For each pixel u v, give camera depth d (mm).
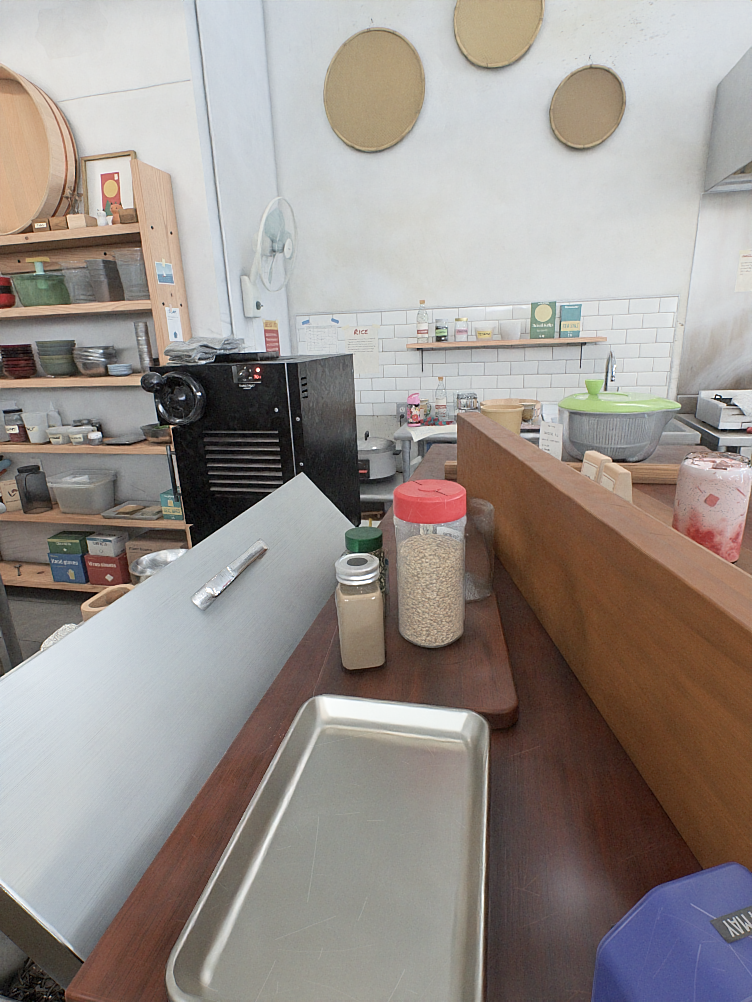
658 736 387
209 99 2382
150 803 431
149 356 2495
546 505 594
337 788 394
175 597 588
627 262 2847
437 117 2850
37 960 352
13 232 2469
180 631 563
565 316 2870
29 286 2750
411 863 336
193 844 375
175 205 2457
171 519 2720
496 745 452
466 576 716
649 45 2565
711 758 328
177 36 2248
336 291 3236
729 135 2380
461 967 277
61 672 447
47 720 416
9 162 2534
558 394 3114
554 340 2853
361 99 2903
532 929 313
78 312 2470
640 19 2545
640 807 389
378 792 389
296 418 1234
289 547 811
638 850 357
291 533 840
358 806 378
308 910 311
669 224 2756
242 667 592
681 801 362
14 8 2365
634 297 2882
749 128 2177
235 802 407
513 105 2759
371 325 3244
